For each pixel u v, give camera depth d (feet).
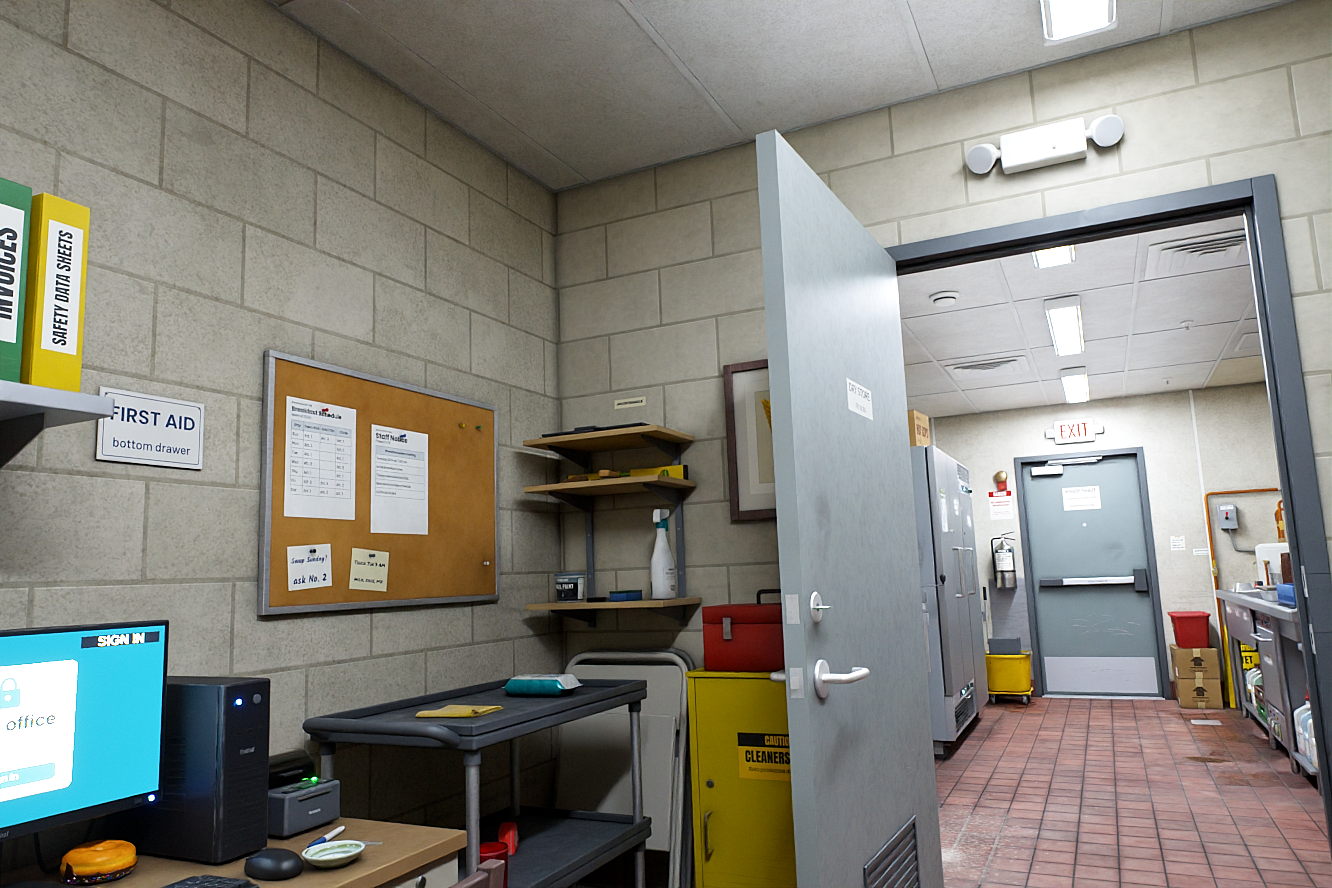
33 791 4.336
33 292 4.359
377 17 7.352
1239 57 7.739
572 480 9.376
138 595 5.691
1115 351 20.264
